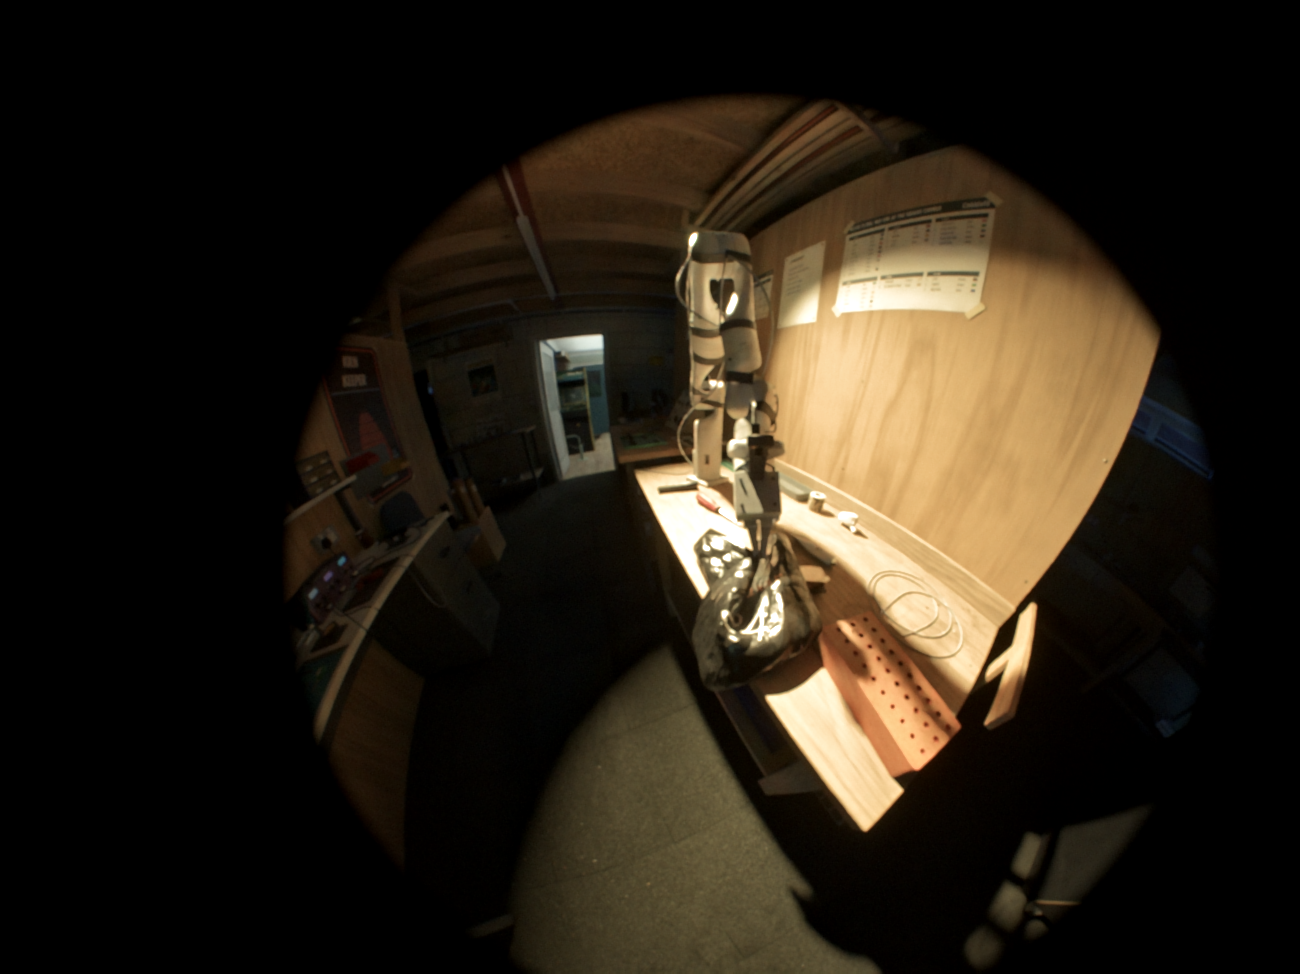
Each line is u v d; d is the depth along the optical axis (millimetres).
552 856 407
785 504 757
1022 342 215
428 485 985
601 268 1124
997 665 320
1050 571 1442
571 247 817
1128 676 733
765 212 607
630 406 2834
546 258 742
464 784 457
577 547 1836
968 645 371
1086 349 126
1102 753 533
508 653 1013
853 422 628
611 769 737
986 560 425
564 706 893
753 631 329
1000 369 275
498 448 2227
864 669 280
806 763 244
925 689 256
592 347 4097
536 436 2474
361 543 387
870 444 608
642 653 1199
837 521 705
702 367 526
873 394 542
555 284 1135
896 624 408
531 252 581
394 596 473
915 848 529
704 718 982
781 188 428
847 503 724
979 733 892
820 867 521
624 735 861
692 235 816
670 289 1841
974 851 450
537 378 2053
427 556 591
